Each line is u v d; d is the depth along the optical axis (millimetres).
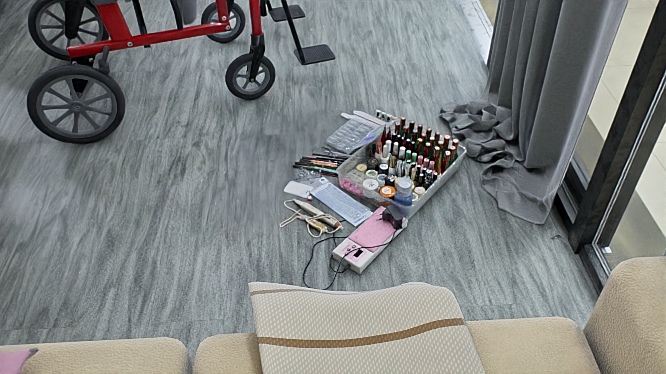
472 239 1749
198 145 2069
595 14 1528
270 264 1678
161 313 1556
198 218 1810
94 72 1917
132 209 1838
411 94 2301
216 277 1644
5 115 2197
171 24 2713
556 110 1751
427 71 2423
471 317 1549
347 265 1649
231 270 1662
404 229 1778
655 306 874
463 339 954
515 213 1824
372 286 1622
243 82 2361
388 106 2242
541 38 1728
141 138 2098
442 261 1687
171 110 2222
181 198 1874
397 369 928
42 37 2360
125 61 2477
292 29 2142
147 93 2304
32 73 2408
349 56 2509
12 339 1498
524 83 1846
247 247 1725
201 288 1616
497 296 1598
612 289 946
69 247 1724
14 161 2005
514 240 1746
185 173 1961
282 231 1771
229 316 1550
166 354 982
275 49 2550
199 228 1780
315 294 1020
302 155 2030
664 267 921
